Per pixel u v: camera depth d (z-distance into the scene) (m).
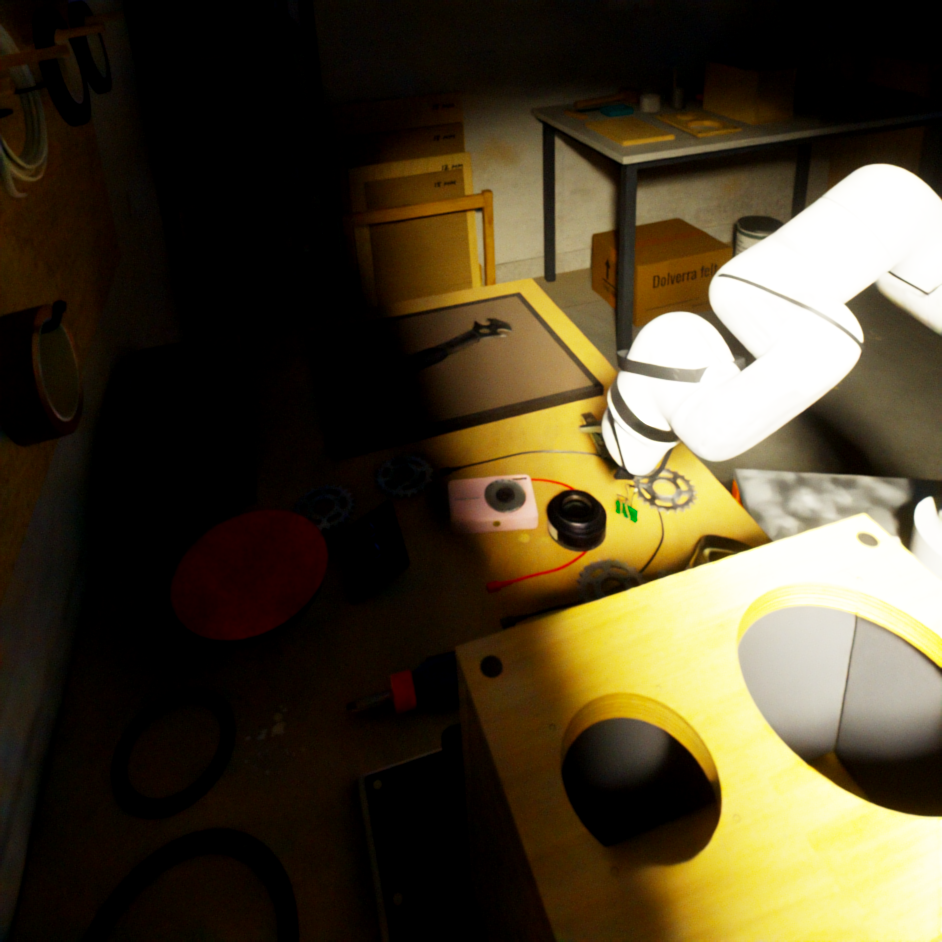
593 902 0.286
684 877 0.292
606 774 0.428
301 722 0.600
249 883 0.499
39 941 0.476
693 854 0.446
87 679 0.647
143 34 1.554
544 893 0.290
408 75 2.779
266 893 0.493
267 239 2.276
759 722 0.347
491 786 0.351
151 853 0.519
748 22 3.118
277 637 0.675
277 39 1.805
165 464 0.881
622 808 0.442
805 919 0.278
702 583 0.421
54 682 0.624
